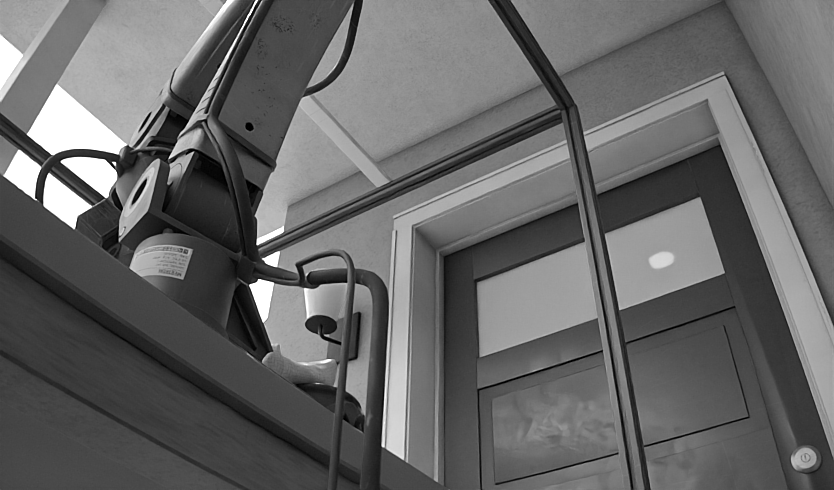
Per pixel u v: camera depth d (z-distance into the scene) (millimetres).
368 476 267
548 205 2173
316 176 2670
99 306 314
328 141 2544
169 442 330
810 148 1459
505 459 1788
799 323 1377
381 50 2261
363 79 2346
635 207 2021
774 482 1381
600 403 1729
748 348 1584
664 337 1739
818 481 1331
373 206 1726
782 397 1473
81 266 312
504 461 1786
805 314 1378
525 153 2181
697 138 1970
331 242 2482
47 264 296
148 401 329
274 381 396
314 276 353
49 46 1875
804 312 1382
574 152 1408
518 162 2147
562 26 2173
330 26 542
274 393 392
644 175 2070
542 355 1910
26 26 2203
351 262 318
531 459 1746
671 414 1605
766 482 1390
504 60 2274
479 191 2181
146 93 2402
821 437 1377
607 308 1159
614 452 1631
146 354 340
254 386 381
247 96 497
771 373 1518
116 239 516
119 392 317
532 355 1929
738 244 1756
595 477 1618
